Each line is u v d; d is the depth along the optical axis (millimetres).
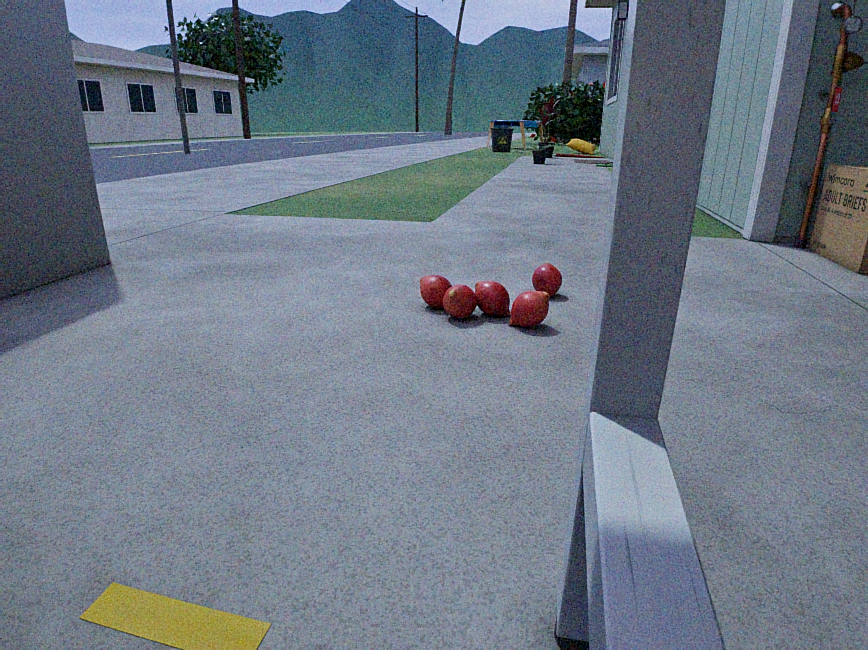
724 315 1124
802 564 468
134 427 685
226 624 410
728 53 2316
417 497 564
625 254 274
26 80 1195
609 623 174
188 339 974
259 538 503
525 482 589
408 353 923
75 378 816
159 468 603
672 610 178
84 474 587
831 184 1654
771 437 672
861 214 1478
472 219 2251
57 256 1339
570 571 357
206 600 432
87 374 830
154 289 1272
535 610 428
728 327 1055
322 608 428
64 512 526
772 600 431
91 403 742
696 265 1540
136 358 891
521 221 2216
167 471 598
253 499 556
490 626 414
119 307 1144
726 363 890
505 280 1363
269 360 890
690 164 251
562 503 555
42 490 557
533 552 490
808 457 628
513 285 1321
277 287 1291
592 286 1320
